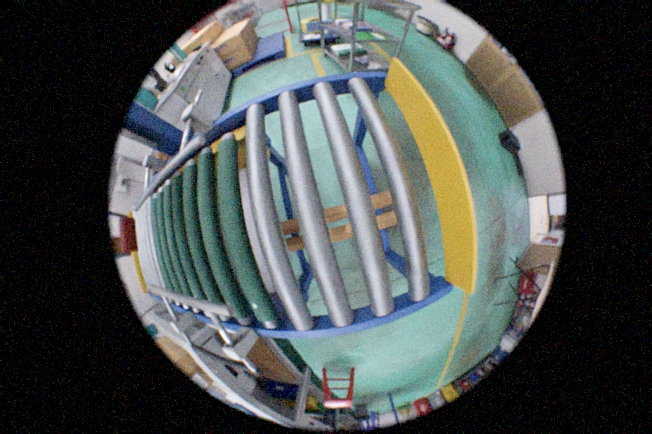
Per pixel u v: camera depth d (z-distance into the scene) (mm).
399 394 727
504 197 977
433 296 263
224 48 578
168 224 273
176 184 284
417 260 264
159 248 267
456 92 1080
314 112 1026
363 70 899
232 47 627
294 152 279
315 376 824
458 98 1070
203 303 167
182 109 463
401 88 273
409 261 275
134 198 309
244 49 742
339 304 258
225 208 272
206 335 265
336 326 265
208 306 165
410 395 700
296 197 277
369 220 271
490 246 938
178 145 283
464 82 1116
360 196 273
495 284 893
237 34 496
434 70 1108
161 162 262
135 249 64
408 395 704
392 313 262
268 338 680
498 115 1087
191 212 282
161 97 282
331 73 1067
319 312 914
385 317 260
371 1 214
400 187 276
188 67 303
